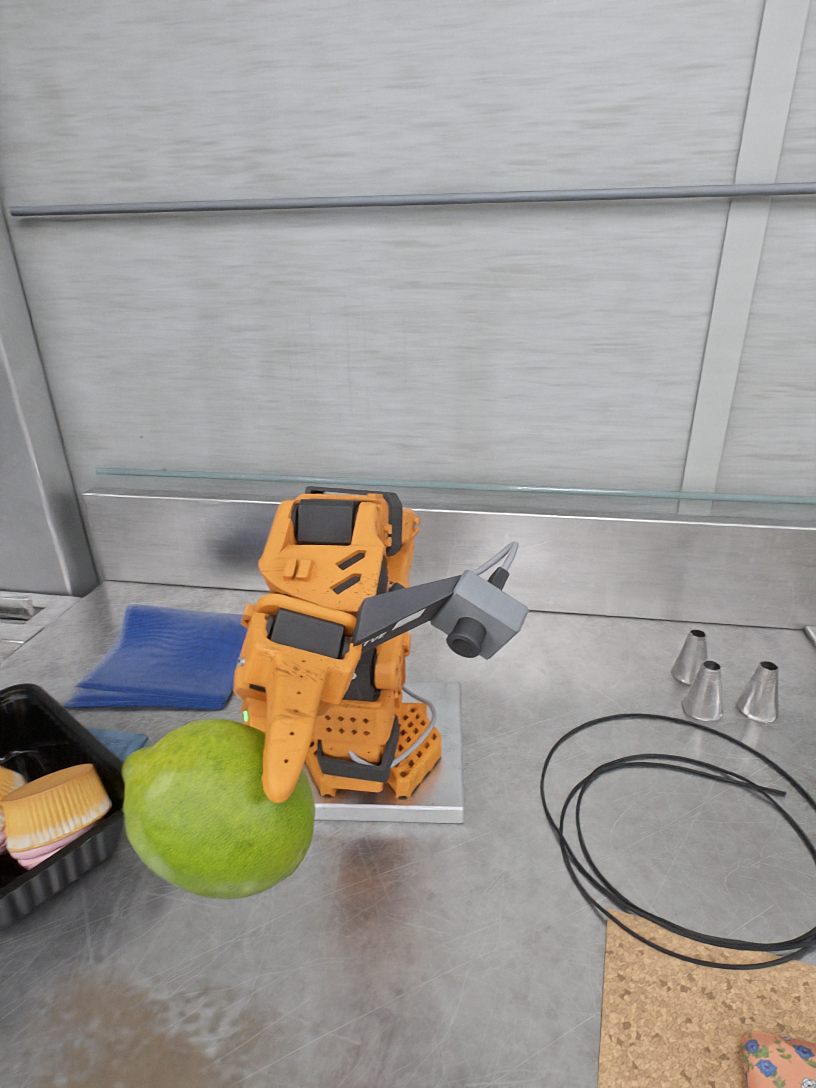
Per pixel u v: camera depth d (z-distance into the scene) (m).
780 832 0.449
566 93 0.536
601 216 0.569
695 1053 0.325
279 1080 0.320
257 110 0.579
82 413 0.738
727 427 0.627
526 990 0.357
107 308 0.680
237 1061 0.328
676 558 0.669
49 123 0.613
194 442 0.730
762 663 0.554
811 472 0.631
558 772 0.503
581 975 0.364
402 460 0.697
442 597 0.292
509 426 0.662
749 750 0.522
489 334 0.627
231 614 0.691
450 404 0.663
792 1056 0.308
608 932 0.383
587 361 0.622
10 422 0.695
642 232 0.569
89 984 0.364
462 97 0.549
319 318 0.648
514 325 0.620
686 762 0.511
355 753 0.417
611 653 0.648
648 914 0.392
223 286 0.650
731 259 0.565
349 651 0.268
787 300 0.572
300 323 0.653
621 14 0.508
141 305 0.673
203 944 0.384
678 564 0.672
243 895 0.212
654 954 0.371
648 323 0.599
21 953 0.380
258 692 0.284
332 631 0.272
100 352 0.703
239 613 0.731
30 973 0.370
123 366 0.705
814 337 0.581
